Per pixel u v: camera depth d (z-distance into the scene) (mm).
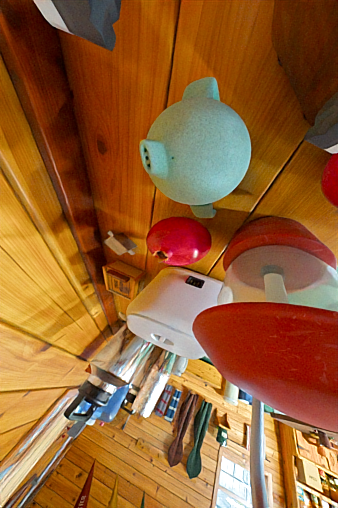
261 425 64
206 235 180
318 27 66
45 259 274
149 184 212
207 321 66
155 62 132
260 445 60
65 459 2183
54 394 650
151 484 2164
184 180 95
